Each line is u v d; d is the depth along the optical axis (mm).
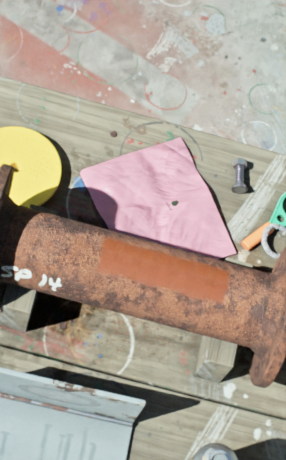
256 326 1666
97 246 1655
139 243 1679
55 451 1702
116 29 2915
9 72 2815
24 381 1641
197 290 1656
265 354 1683
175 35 2937
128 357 1787
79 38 2889
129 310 1676
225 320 1665
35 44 2858
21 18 2885
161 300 1657
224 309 1660
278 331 1636
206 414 1771
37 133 1887
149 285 1652
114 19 2926
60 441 1709
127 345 1794
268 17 3012
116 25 2920
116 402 1651
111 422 1731
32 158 1868
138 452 1730
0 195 1605
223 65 2929
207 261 1687
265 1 3031
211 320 1667
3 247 1638
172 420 1759
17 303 1696
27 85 1944
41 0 2915
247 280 1676
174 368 1792
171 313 1666
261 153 1968
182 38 2940
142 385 1773
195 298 1656
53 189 1853
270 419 1785
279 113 2898
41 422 1716
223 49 2948
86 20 2911
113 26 2917
